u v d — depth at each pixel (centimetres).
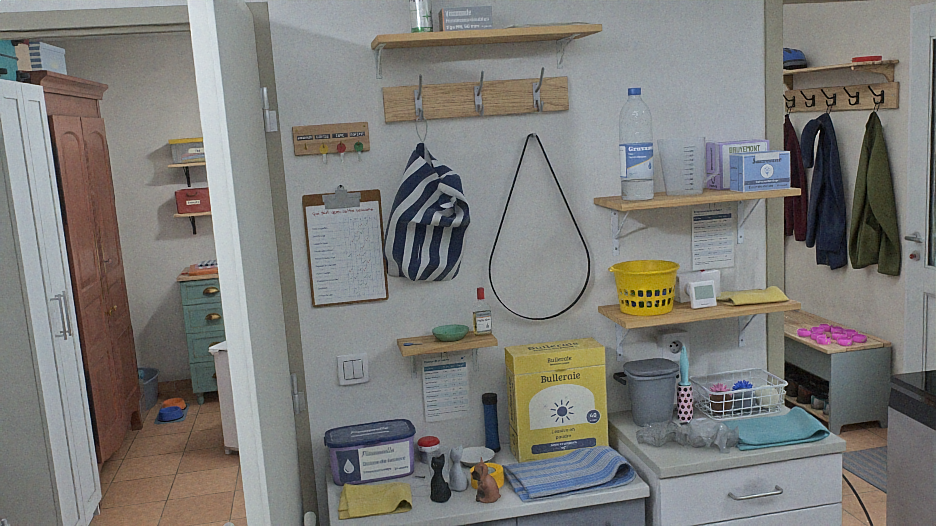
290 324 226.3
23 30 205.0
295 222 222.9
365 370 231.5
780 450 213.2
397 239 221.2
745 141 233.9
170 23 210.1
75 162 425.4
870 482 390.0
